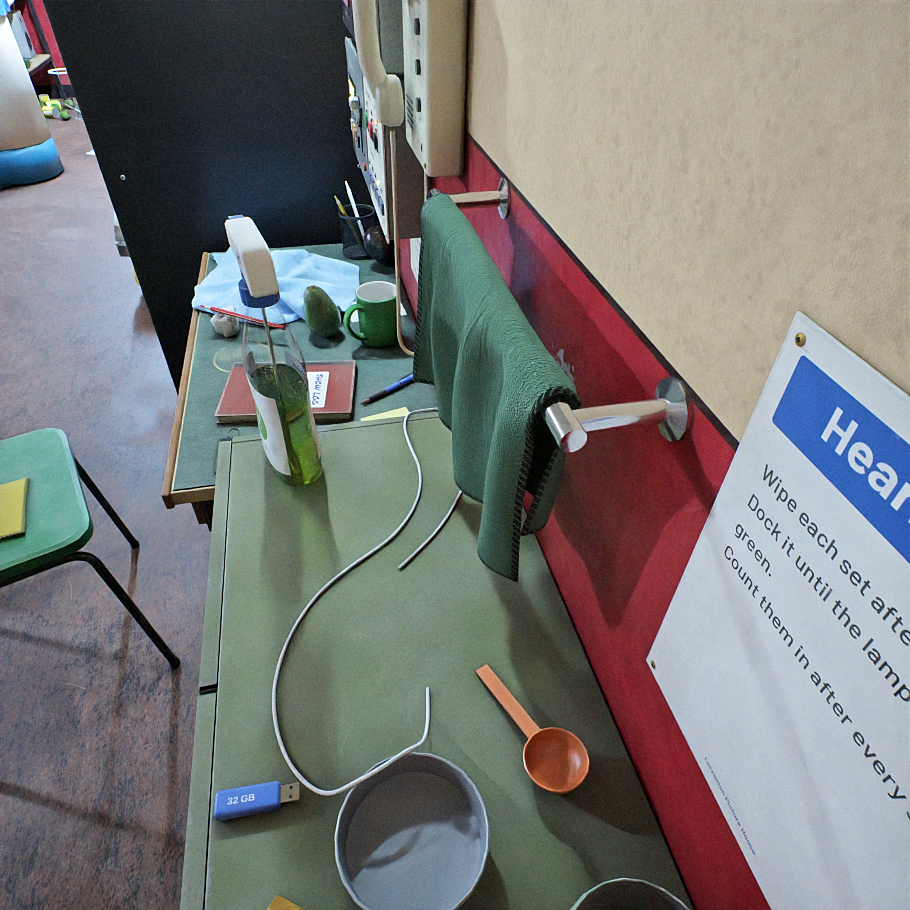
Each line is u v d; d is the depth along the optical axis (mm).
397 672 511
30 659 1480
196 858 410
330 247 1465
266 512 640
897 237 198
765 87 244
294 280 1276
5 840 1197
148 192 1359
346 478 681
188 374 1067
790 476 256
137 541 1747
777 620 276
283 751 458
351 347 1139
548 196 477
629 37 335
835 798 256
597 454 451
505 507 410
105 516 1826
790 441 253
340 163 1409
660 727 410
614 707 485
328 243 1523
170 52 1207
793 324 244
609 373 414
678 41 294
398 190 898
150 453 2036
